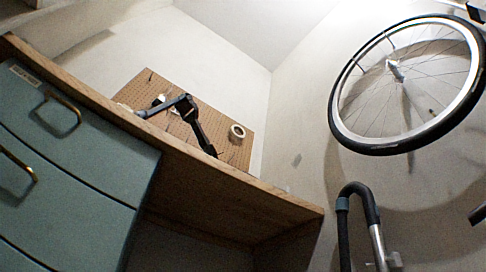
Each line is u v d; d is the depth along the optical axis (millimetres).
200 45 1646
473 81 383
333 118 824
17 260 89
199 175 518
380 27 1003
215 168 500
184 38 1520
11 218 106
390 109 703
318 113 1098
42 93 220
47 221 166
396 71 652
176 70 1251
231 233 826
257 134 1542
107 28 895
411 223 463
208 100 1344
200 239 781
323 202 760
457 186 405
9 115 140
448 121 411
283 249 801
